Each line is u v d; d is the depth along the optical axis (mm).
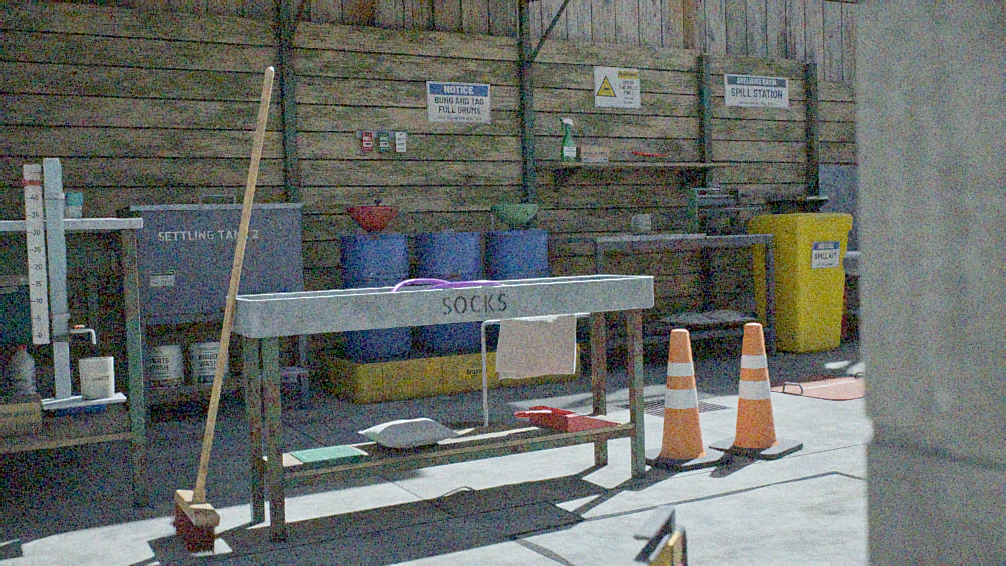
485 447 2950
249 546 2633
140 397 3059
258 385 2842
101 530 2830
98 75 4942
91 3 5004
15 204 4777
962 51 458
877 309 509
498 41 6001
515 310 2960
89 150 4929
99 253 3570
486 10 6061
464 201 5916
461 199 5906
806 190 7224
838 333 6376
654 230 6700
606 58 6373
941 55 468
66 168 4882
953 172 465
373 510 2945
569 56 6240
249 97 5299
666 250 6635
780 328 6330
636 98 6485
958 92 461
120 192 5001
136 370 3051
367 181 5625
